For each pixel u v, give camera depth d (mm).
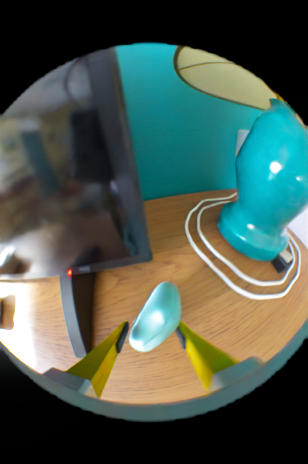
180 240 175
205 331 83
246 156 86
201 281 123
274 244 100
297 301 61
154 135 200
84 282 113
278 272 99
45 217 51
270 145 55
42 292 126
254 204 103
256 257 116
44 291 127
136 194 56
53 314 103
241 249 129
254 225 115
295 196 55
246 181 99
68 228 60
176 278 131
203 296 109
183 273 134
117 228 67
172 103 153
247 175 93
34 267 79
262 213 99
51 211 50
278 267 99
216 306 98
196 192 316
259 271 112
